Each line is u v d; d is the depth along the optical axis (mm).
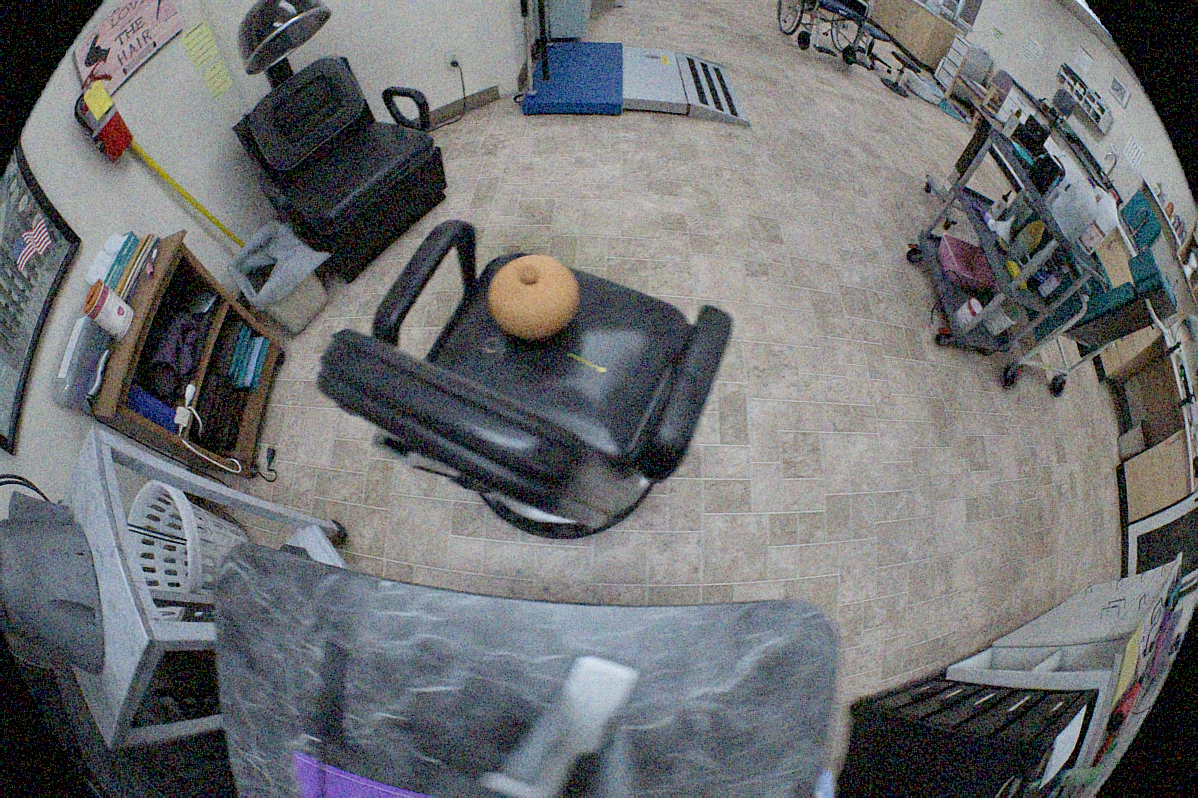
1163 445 688
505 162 1756
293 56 1064
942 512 1211
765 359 1412
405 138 1268
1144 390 1055
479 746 246
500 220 1620
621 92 1855
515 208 1643
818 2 1975
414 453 435
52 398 446
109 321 550
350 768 226
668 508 1244
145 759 193
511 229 1601
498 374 843
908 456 1290
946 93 2526
